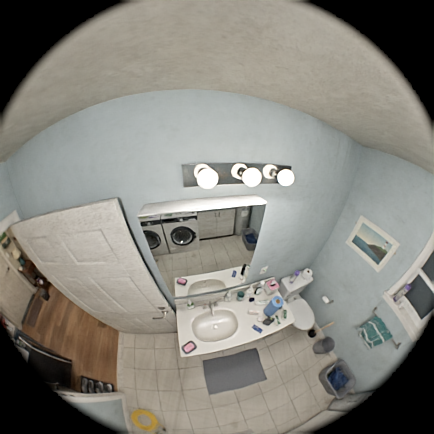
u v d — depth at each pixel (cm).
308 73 17.3
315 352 96.3
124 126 39.0
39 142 23.9
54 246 40.3
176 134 46.6
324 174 75.1
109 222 44.6
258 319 97.6
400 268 40.0
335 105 28.7
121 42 7.0
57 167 35.2
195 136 48.8
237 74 26.3
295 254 120.8
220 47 14.2
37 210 38.4
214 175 48.1
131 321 100.5
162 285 96.0
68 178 40.3
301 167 68.1
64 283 54.6
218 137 51.0
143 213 50.5
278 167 62.6
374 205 69.9
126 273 61.4
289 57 13.7
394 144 26.2
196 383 83.1
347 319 84.1
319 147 62.9
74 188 43.8
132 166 48.6
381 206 62.8
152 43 10.3
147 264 80.0
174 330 136.9
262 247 98.1
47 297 114.8
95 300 70.7
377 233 67.4
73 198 45.7
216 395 69.2
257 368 97.9
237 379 87.5
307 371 77.2
